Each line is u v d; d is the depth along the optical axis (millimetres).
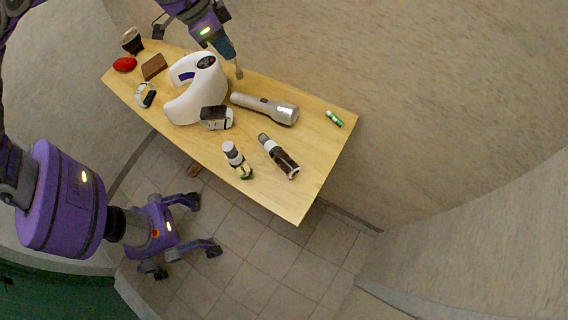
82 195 382
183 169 1376
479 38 176
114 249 1086
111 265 984
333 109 474
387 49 291
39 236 205
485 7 138
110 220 570
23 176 195
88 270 749
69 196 329
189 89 416
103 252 1027
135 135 1327
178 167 1384
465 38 192
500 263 220
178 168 1381
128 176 1359
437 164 428
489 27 153
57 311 301
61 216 288
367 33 288
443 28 204
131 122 1246
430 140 387
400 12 227
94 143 997
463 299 261
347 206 1066
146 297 950
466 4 154
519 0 91
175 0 220
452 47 217
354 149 592
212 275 1057
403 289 527
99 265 861
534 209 189
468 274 297
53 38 444
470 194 422
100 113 969
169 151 1446
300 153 427
